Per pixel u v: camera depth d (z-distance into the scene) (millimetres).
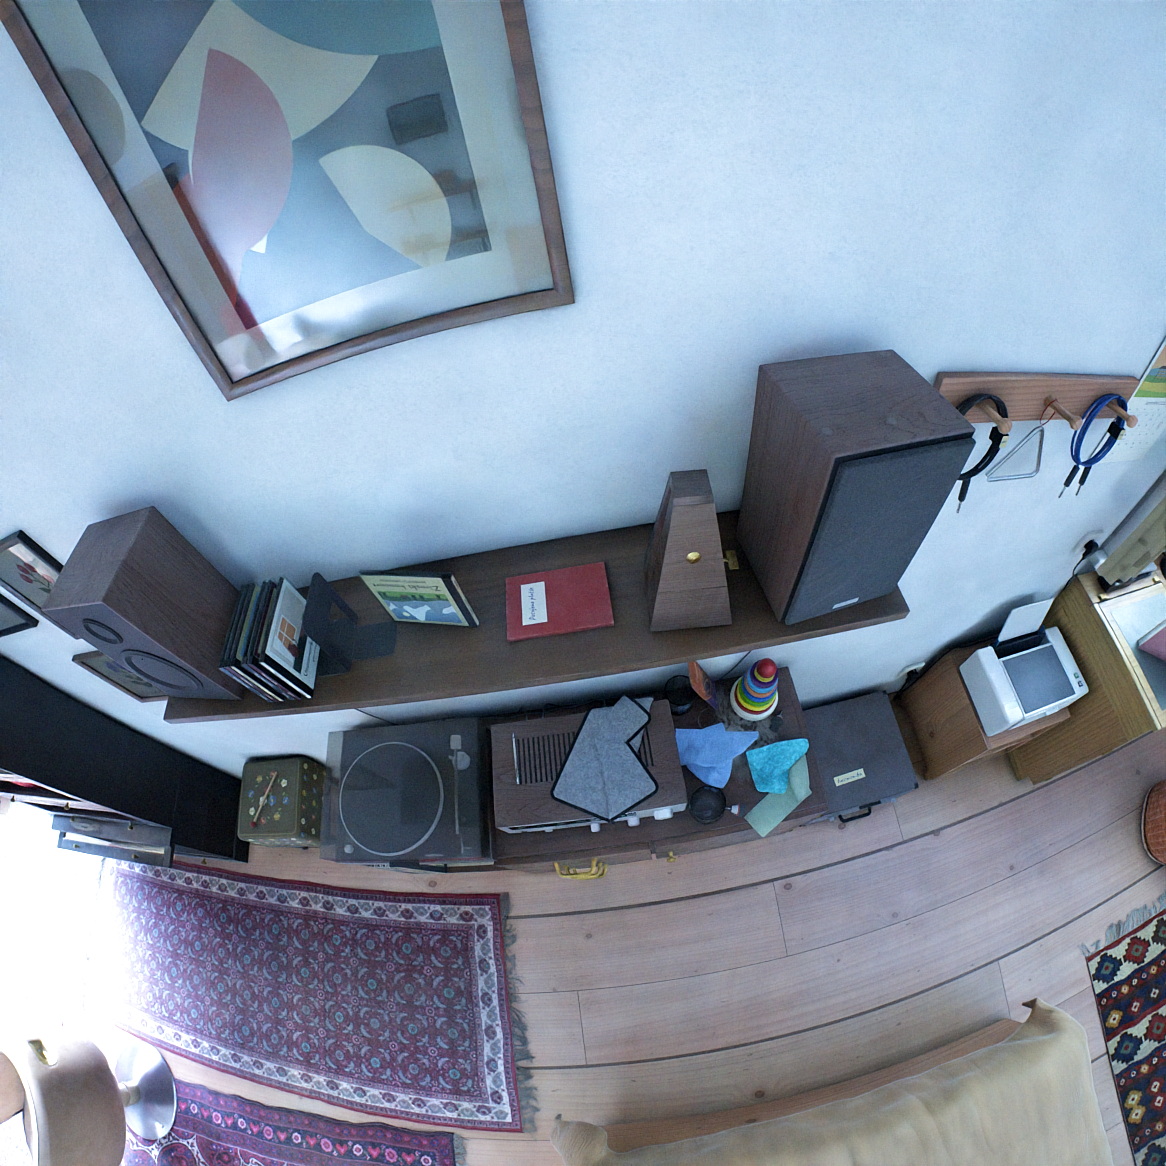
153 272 331
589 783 1070
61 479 505
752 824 1080
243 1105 1079
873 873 1442
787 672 1285
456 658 688
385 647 710
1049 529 930
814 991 1254
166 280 345
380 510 688
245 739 1412
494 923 1518
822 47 262
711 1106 1080
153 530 528
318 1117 1084
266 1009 1324
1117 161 287
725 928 1430
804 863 1511
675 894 1521
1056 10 186
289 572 769
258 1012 1314
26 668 918
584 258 437
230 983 1375
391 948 1478
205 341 414
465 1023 1313
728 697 1271
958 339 524
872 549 533
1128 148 271
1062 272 421
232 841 1643
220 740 1415
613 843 1102
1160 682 913
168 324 394
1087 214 349
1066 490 810
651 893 1533
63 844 1331
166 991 1328
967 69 254
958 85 269
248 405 505
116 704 1140
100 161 232
